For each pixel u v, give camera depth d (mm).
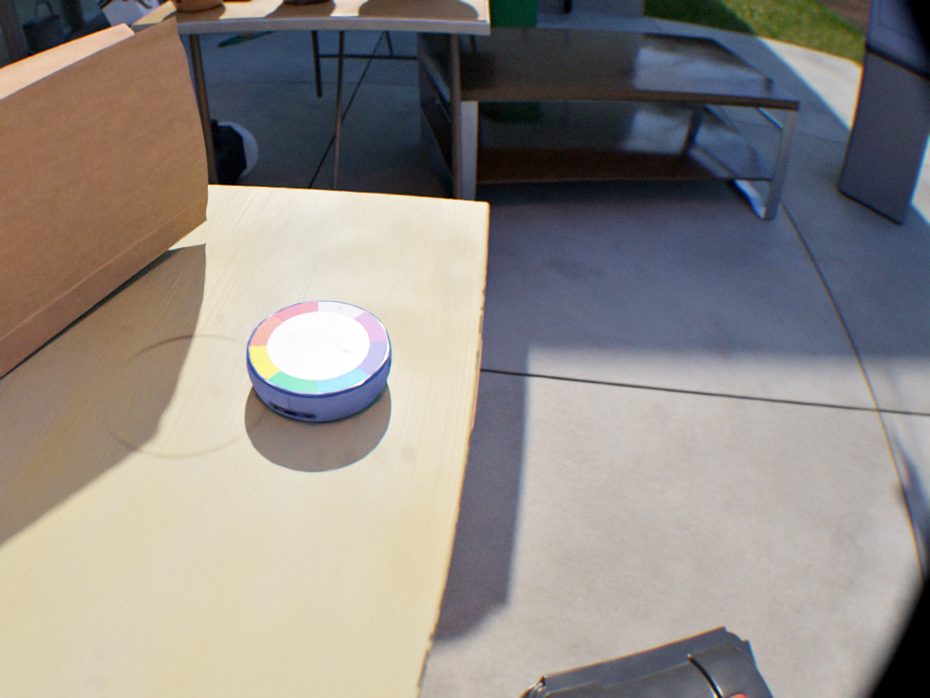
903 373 1083
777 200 1640
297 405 440
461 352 483
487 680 929
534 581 1049
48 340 568
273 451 444
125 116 523
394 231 619
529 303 1620
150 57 516
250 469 436
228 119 2803
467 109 1678
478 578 1084
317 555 377
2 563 405
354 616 341
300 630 341
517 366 1463
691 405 1249
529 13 2599
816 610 784
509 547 1117
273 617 350
